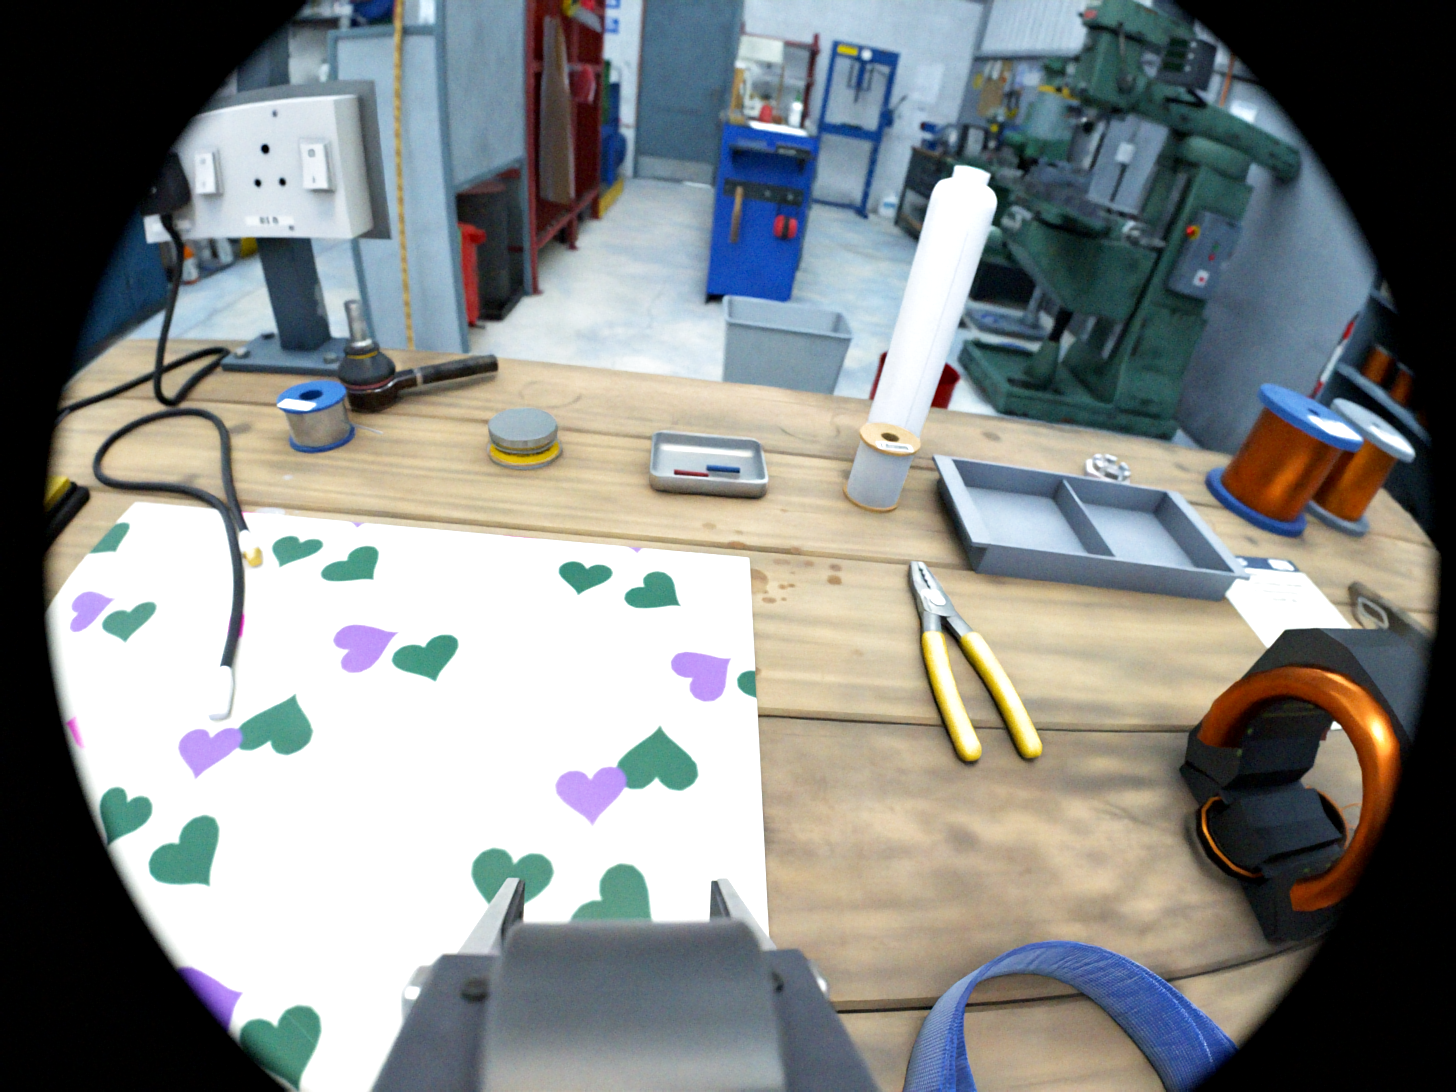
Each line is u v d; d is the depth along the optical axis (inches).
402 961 8.85
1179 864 11.94
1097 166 156.24
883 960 10.02
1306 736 12.42
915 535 19.97
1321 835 11.44
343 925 9.06
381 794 10.91
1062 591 18.75
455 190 81.83
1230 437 111.63
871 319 148.02
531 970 2.86
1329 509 25.94
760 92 248.34
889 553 19.01
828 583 17.51
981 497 22.23
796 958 4.55
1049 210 95.17
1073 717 14.83
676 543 18.14
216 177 17.38
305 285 22.47
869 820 12.07
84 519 14.98
